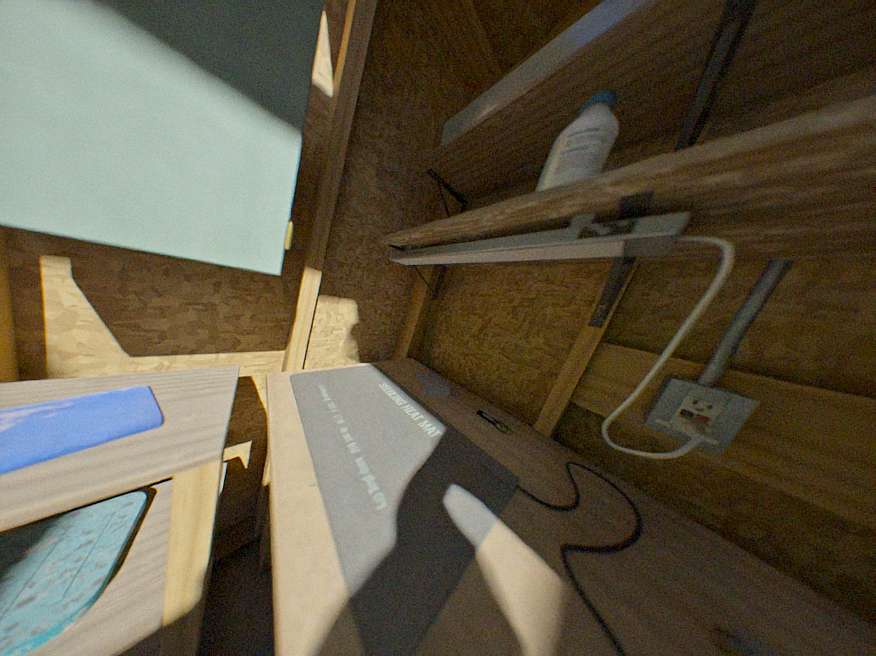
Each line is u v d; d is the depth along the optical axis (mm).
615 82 288
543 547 217
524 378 563
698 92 256
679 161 153
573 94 312
